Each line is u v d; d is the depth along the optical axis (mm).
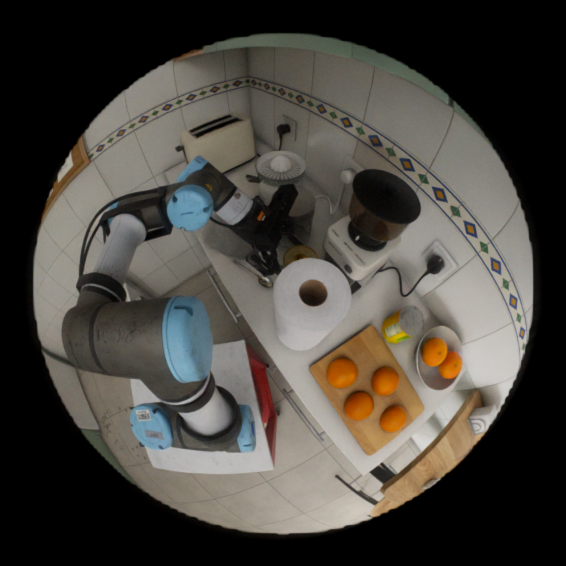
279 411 1259
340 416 467
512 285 276
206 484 1000
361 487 998
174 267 1395
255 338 1443
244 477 1054
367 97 361
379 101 345
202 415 223
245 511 902
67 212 566
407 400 472
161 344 146
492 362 387
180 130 701
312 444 1168
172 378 157
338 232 458
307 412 1258
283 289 361
